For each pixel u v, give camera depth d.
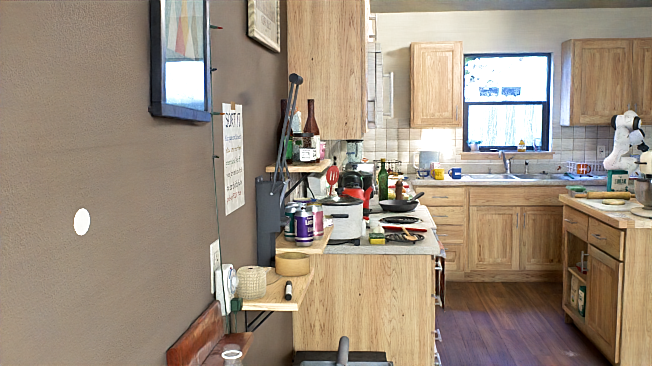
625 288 3.211
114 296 0.896
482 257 5.321
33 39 0.687
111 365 0.884
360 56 2.545
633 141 4.989
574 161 5.767
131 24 0.960
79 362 0.790
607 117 5.386
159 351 1.077
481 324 4.320
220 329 1.381
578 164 5.447
